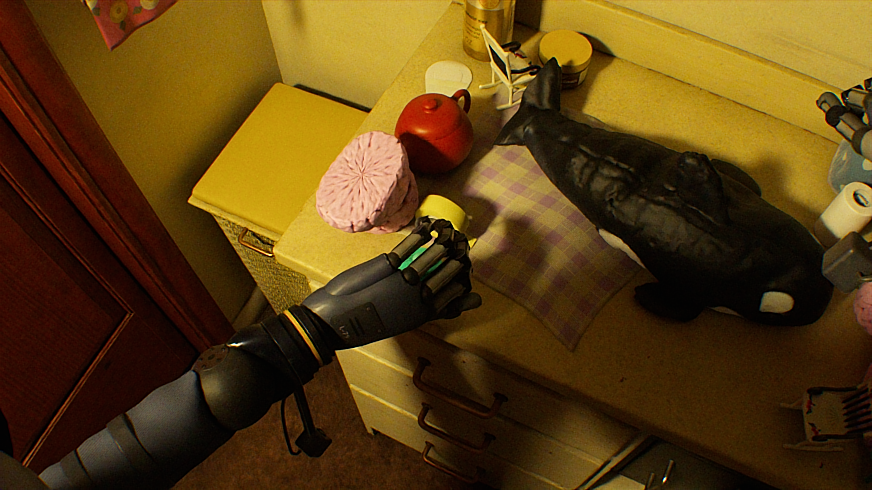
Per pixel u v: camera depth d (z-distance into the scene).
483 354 0.677
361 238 0.729
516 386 0.724
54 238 0.991
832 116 0.477
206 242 1.288
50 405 1.111
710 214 0.625
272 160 1.120
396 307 0.567
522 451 0.935
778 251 0.613
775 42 0.743
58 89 0.784
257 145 1.139
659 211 0.641
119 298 1.195
